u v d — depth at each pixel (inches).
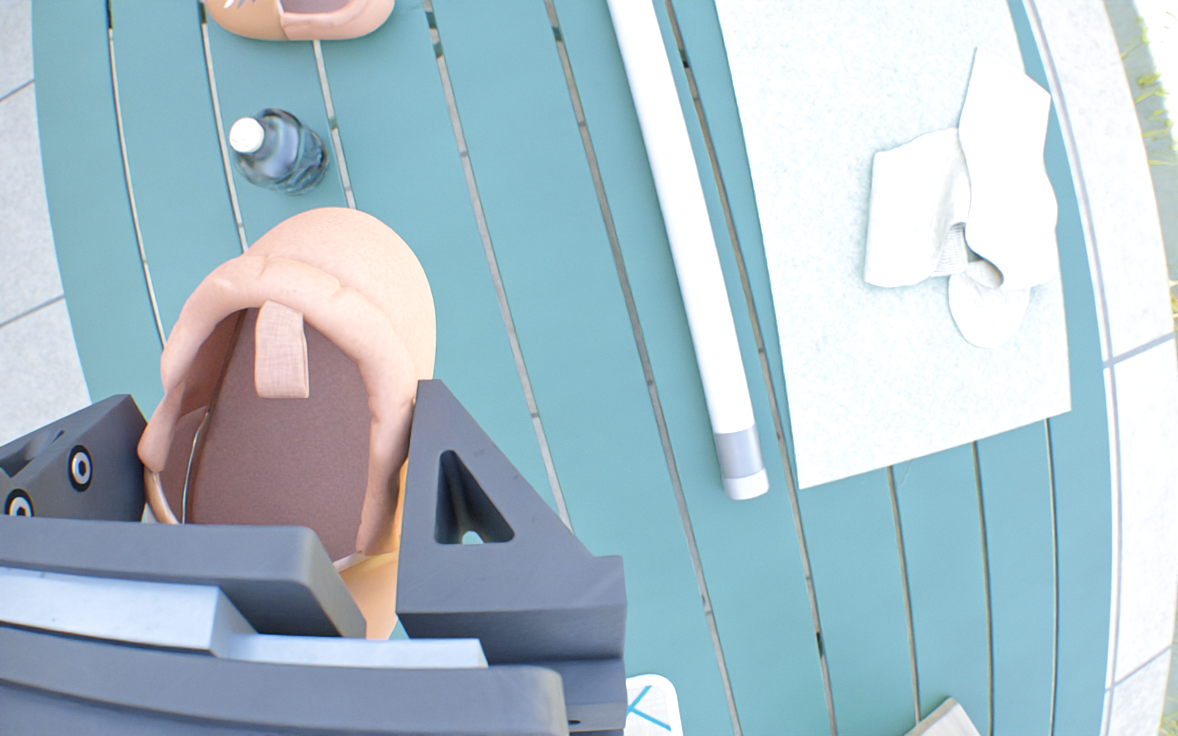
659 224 17.28
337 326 4.55
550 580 4.18
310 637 3.52
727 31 16.84
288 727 2.64
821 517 18.71
